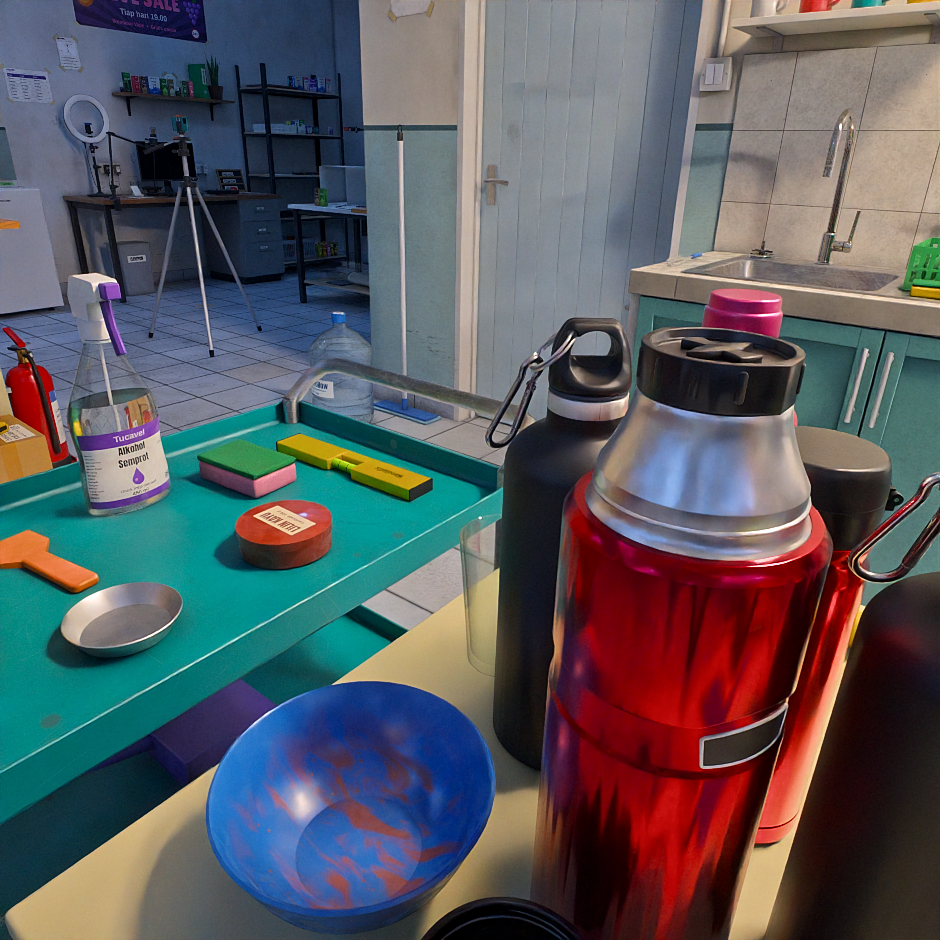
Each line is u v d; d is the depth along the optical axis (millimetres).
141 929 357
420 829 406
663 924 281
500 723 465
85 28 5293
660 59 2290
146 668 535
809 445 341
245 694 944
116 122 5637
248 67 6384
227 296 5790
